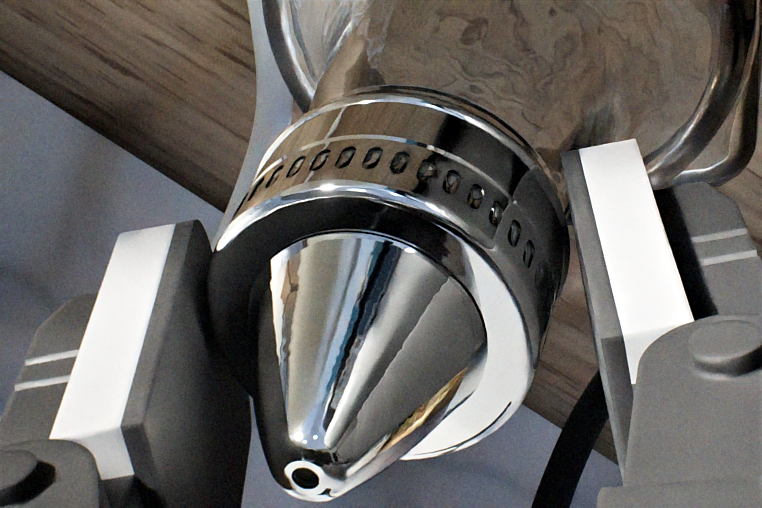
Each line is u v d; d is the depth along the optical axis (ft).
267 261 0.483
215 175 1.068
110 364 0.435
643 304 0.416
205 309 0.501
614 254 0.442
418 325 0.460
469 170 0.484
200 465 0.458
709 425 0.358
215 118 1.046
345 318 0.454
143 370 0.429
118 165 1.043
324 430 0.437
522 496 1.042
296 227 0.474
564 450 0.959
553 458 0.957
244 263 0.484
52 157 1.017
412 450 0.508
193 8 1.009
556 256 0.505
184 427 0.448
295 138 0.503
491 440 1.060
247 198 0.489
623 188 0.477
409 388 0.453
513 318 0.476
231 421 0.508
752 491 0.307
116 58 1.037
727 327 0.383
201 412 0.471
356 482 0.445
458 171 0.480
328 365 0.446
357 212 0.468
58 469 0.387
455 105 0.502
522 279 0.474
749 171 0.994
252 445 0.952
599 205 0.470
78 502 0.373
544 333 0.491
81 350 0.445
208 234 1.045
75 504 0.373
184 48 1.024
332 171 0.472
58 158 1.019
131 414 0.411
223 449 0.490
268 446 0.443
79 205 1.002
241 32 1.011
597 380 0.995
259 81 0.971
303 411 0.440
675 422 0.362
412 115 0.495
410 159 0.477
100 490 0.381
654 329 0.405
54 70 1.050
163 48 1.027
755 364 0.374
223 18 1.008
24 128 1.020
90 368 0.435
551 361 1.093
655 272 0.430
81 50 1.039
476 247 0.467
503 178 0.491
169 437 0.430
